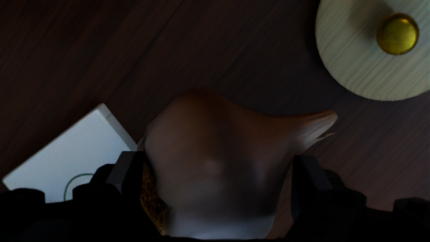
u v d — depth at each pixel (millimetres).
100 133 343
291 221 358
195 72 337
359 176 342
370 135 333
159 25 331
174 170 170
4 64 353
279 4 317
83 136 345
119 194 153
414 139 330
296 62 326
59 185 358
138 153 193
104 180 178
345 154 339
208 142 170
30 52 348
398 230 147
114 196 151
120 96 348
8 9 342
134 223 123
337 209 133
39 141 366
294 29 320
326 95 329
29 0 338
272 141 187
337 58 306
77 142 347
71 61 346
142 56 338
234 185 170
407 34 276
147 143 178
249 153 173
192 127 171
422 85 304
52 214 151
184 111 175
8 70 354
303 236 118
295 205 192
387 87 307
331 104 331
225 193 170
